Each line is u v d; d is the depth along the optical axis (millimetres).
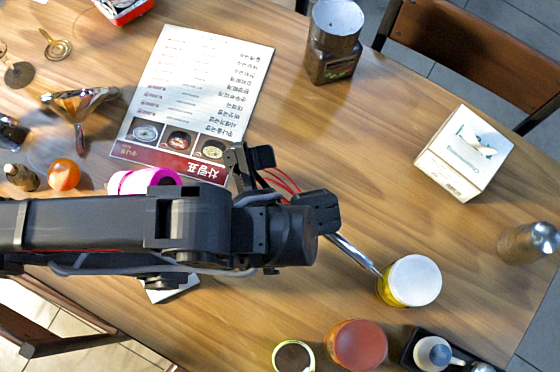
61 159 896
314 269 880
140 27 932
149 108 922
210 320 902
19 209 512
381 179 867
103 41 941
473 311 840
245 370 892
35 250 536
